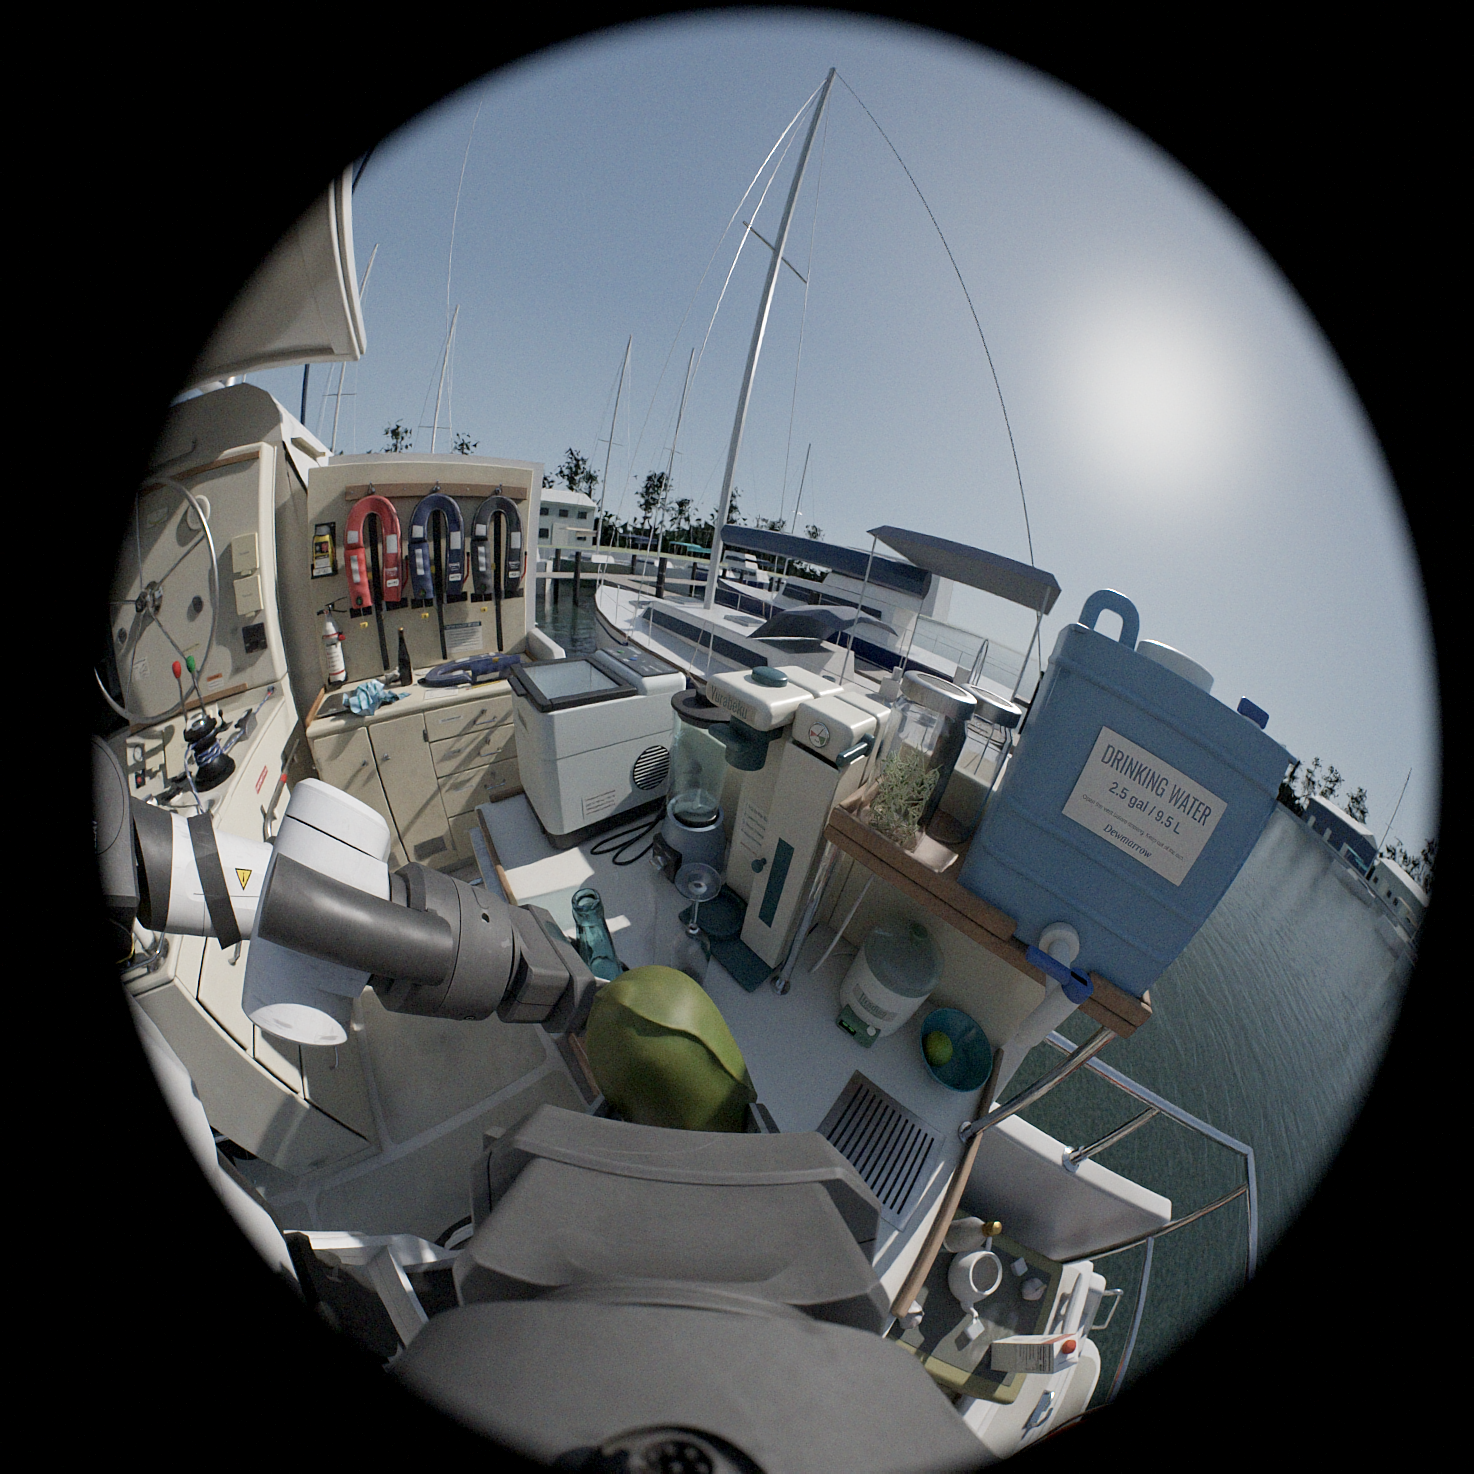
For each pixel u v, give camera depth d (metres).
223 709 0.470
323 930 0.075
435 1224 0.363
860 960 0.490
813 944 0.629
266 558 0.499
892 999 0.436
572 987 0.226
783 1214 0.053
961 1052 0.459
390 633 1.134
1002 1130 0.520
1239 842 0.141
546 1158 0.056
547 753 0.565
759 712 0.389
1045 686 0.276
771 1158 0.073
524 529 1.459
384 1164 0.409
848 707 0.435
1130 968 0.212
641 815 0.805
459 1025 0.907
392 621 1.123
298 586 0.727
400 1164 0.441
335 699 0.877
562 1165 0.056
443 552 1.198
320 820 0.099
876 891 0.583
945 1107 0.390
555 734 0.560
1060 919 0.258
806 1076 0.423
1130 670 0.193
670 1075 0.102
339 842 0.106
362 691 0.891
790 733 0.499
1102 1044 0.224
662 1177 0.061
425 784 1.174
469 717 1.254
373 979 0.113
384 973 0.101
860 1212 0.063
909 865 0.342
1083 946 0.244
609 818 0.731
